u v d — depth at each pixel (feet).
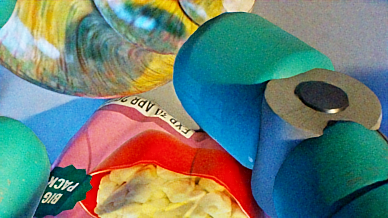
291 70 0.286
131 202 0.657
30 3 0.512
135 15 0.468
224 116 0.309
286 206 0.251
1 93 0.995
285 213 0.253
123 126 0.772
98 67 0.551
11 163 0.388
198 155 0.721
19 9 0.517
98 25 0.518
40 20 0.519
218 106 0.312
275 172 0.277
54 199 0.703
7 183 0.388
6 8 0.324
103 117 0.787
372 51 0.572
